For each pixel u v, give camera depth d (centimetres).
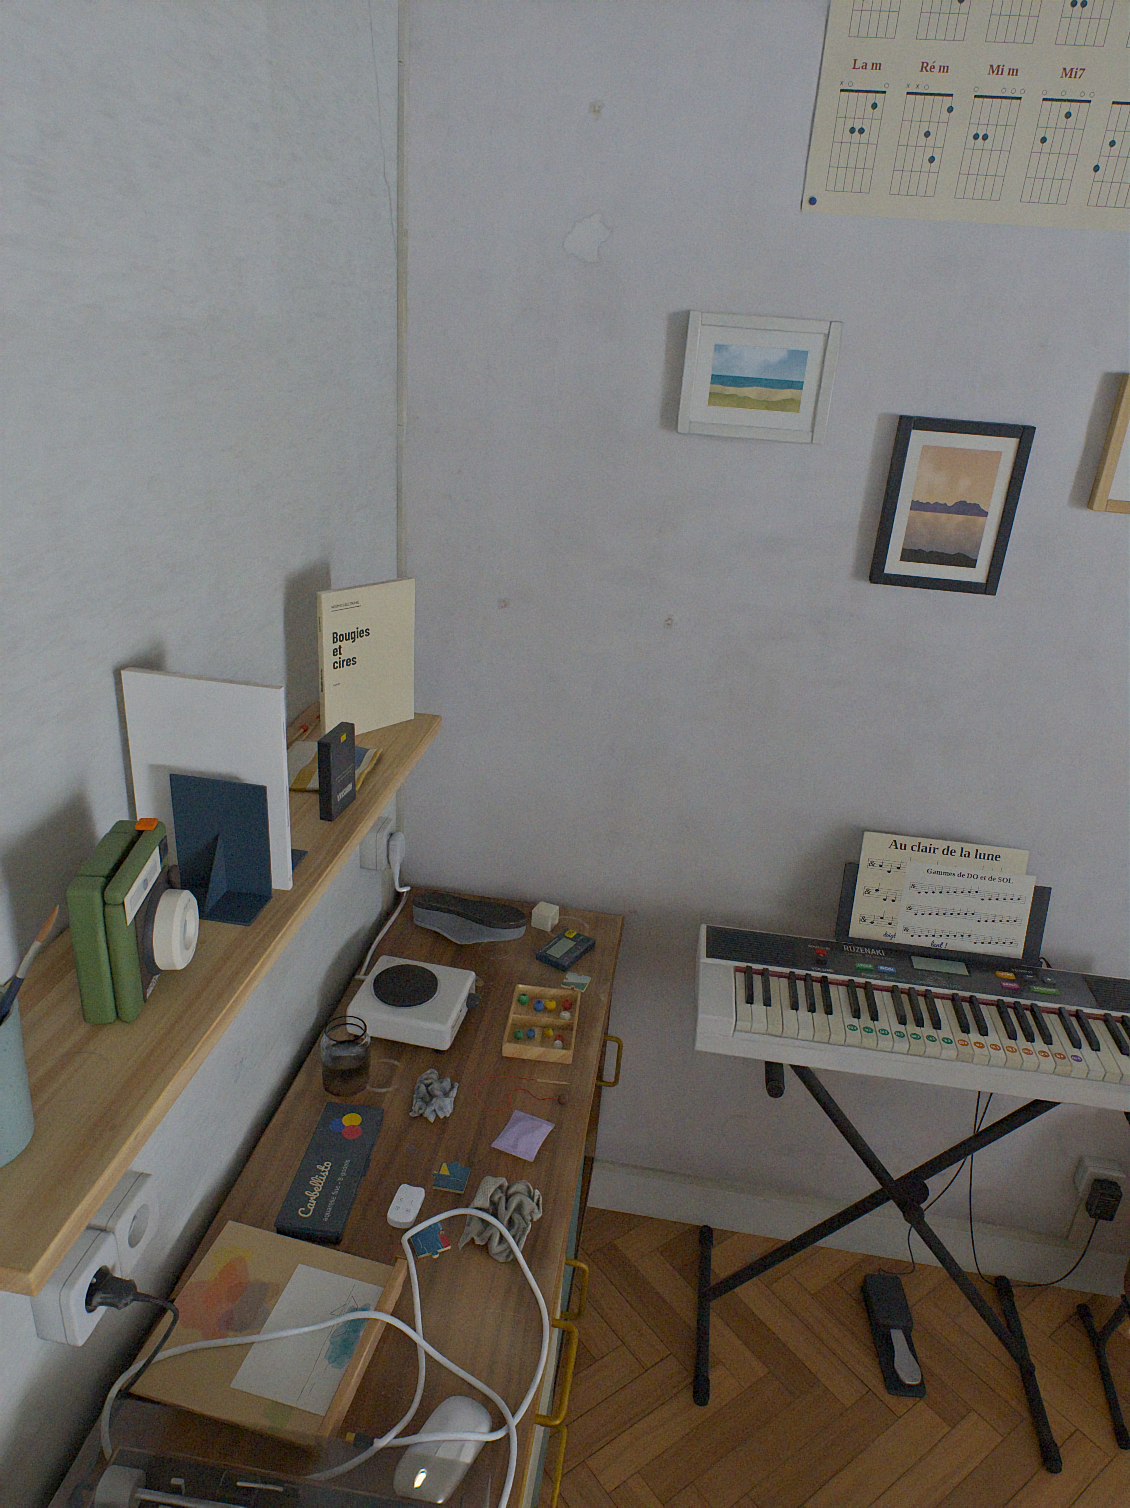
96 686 89.0
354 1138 133.6
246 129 103.2
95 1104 70.0
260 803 90.9
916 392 151.7
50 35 73.4
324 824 108.8
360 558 153.4
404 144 147.4
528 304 155.1
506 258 153.1
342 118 126.8
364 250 139.6
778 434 154.4
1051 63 133.7
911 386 151.5
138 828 81.1
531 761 184.6
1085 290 143.4
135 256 87.0
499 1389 106.4
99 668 89.1
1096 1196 193.9
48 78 73.7
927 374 150.5
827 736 174.3
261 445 115.4
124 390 87.7
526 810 188.6
